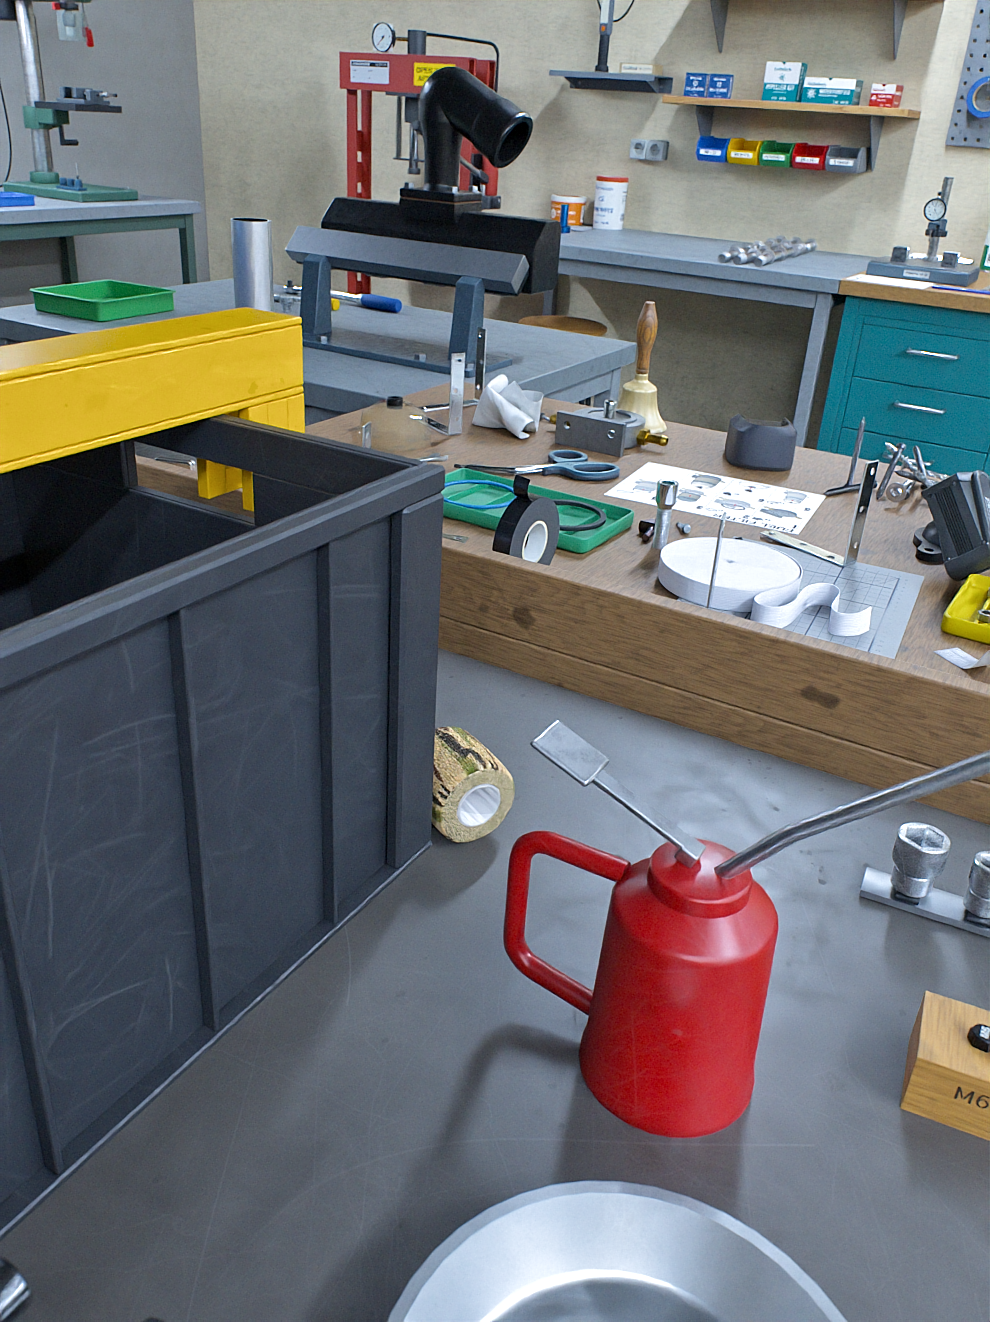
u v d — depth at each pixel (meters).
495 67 4.024
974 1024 0.454
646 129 3.831
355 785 0.503
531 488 1.122
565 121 3.966
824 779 0.674
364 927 0.529
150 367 0.483
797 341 3.839
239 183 4.803
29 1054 0.358
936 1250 0.393
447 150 1.950
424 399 1.486
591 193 4.017
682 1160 0.421
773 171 3.671
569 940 0.529
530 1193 0.359
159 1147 0.412
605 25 3.662
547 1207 0.357
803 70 3.433
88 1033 0.387
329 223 2.088
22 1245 0.374
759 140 3.657
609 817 0.624
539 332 2.268
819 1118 0.442
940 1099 0.439
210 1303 0.360
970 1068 0.432
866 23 3.376
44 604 0.649
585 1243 0.360
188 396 0.507
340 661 0.463
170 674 0.373
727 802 0.645
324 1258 0.376
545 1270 0.356
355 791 0.505
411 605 0.484
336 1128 0.424
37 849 0.341
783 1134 0.434
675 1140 0.429
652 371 4.154
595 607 0.779
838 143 3.540
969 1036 0.445
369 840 0.530
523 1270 0.353
